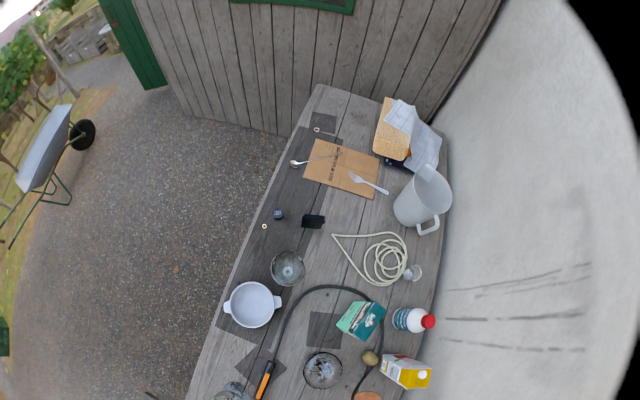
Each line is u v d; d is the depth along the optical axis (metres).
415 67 0.807
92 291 1.479
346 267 0.684
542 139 0.270
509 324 0.313
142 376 1.317
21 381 1.079
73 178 1.789
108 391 1.251
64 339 1.341
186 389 1.309
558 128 0.201
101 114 2.040
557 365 0.134
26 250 1.567
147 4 0.717
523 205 0.353
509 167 0.420
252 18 0.834
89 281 1.501
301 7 0.717
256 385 0.591
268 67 1.160
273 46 1.008
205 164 1.762
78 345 1.341
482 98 0.561
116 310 1.446
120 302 1.465
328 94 0.877
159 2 0.717
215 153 1.789
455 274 0.607
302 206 0.735
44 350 1.278
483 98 0.554
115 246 1.583
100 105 2.100
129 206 1.675
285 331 0.635
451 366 0.452
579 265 0.150
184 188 1.707
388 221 0.721
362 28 0.732
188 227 1.621
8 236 1.595
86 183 1.760
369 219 0.723
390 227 0.716
